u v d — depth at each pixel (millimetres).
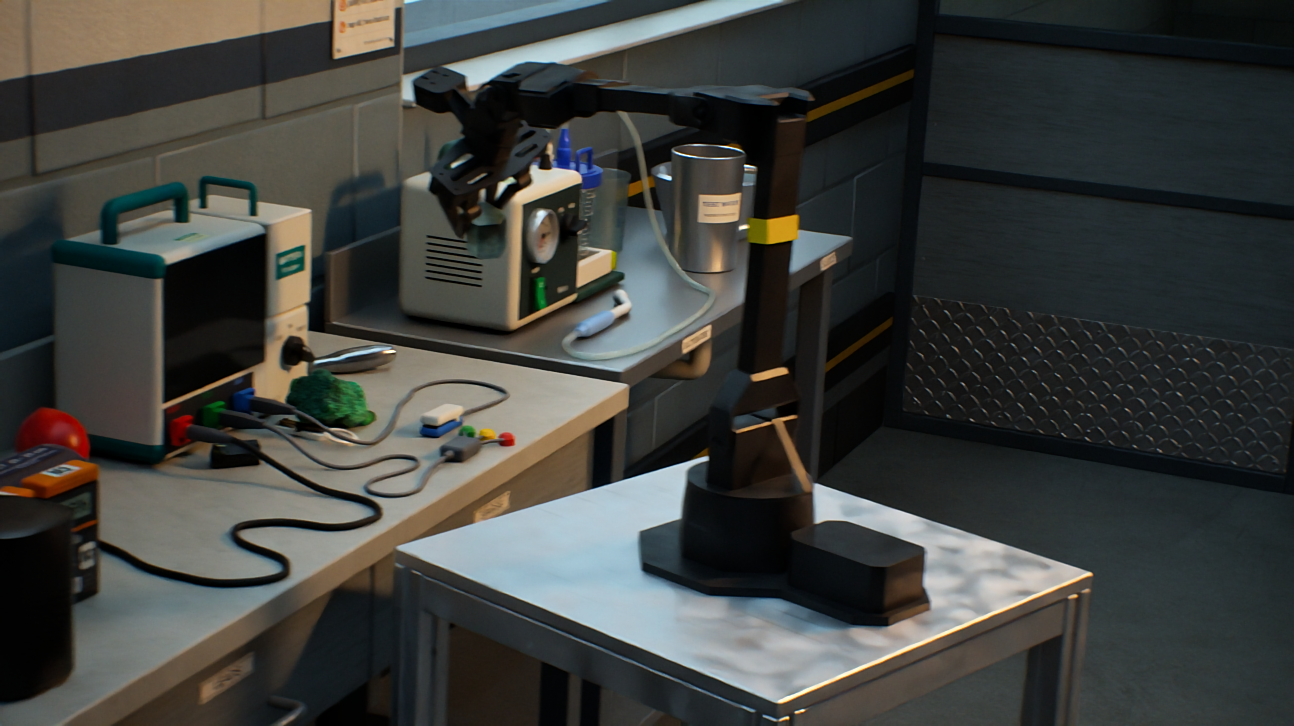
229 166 2852
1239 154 5299
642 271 3426
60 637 1908
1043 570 2309
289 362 2644
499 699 3275
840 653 2075
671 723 4011
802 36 4757
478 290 3031
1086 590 2311
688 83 4213
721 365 4606
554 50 3747
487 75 3463
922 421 5717
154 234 2491
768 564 2228
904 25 5408
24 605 1869
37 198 2516
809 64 4825
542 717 2927
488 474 2516
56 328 2456
